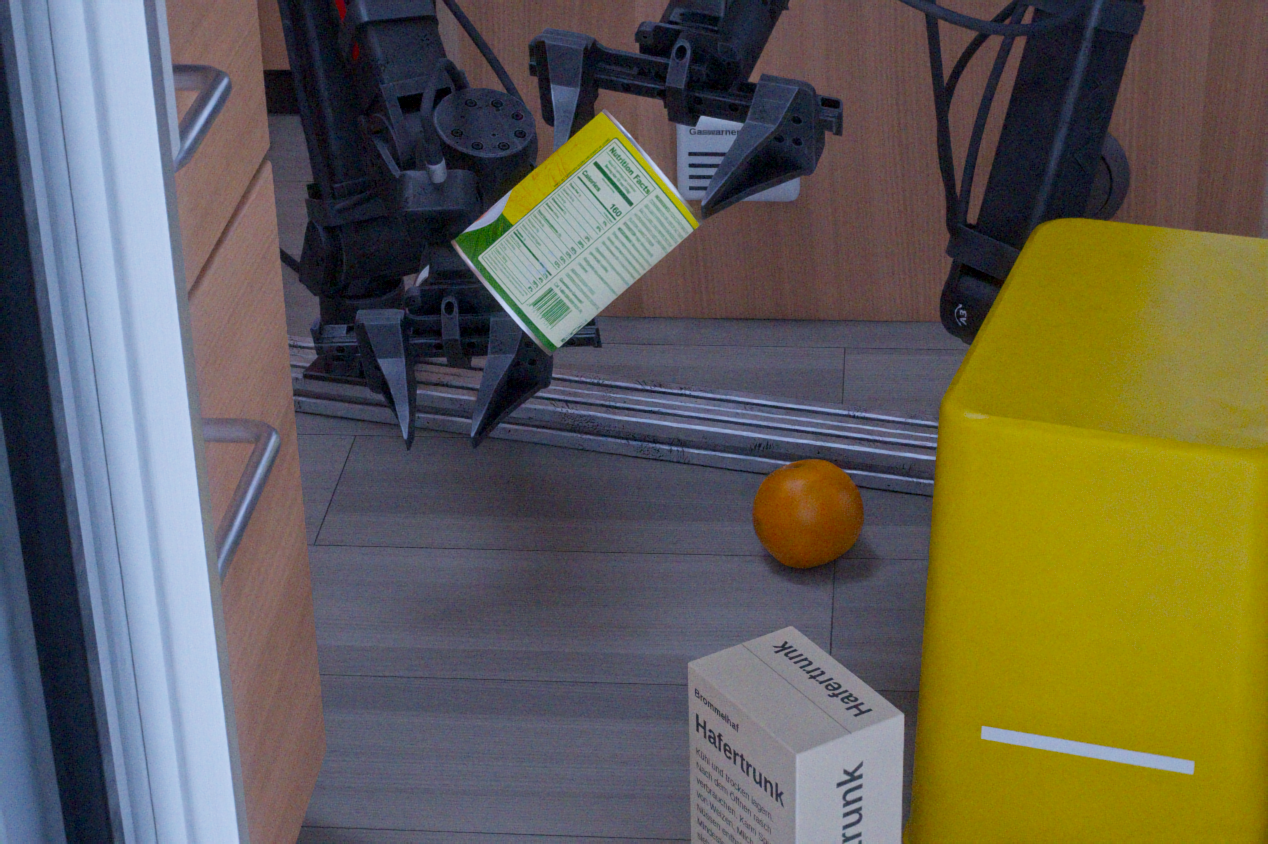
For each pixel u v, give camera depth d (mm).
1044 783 1397
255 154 1234
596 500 1809
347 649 1652
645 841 1472
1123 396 1339
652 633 1660
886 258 2018
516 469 1850
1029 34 1516
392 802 1509
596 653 1641
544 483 1832
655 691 1603
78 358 713
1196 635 1331
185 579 760
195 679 775
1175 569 1319
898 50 1941
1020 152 1695
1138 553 1323
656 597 1697
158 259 713
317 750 1398
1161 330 1404
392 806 1506
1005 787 1406
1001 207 1706
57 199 692
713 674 1262
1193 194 1973
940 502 1357
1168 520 1309
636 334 2033
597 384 1900
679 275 2040
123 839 766
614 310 2058
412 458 1868
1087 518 1324
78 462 720
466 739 1563
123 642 759
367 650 1650
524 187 1335
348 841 1478
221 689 777
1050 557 1340
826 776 1218
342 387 1911
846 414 1849
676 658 1634
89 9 680
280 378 1295
